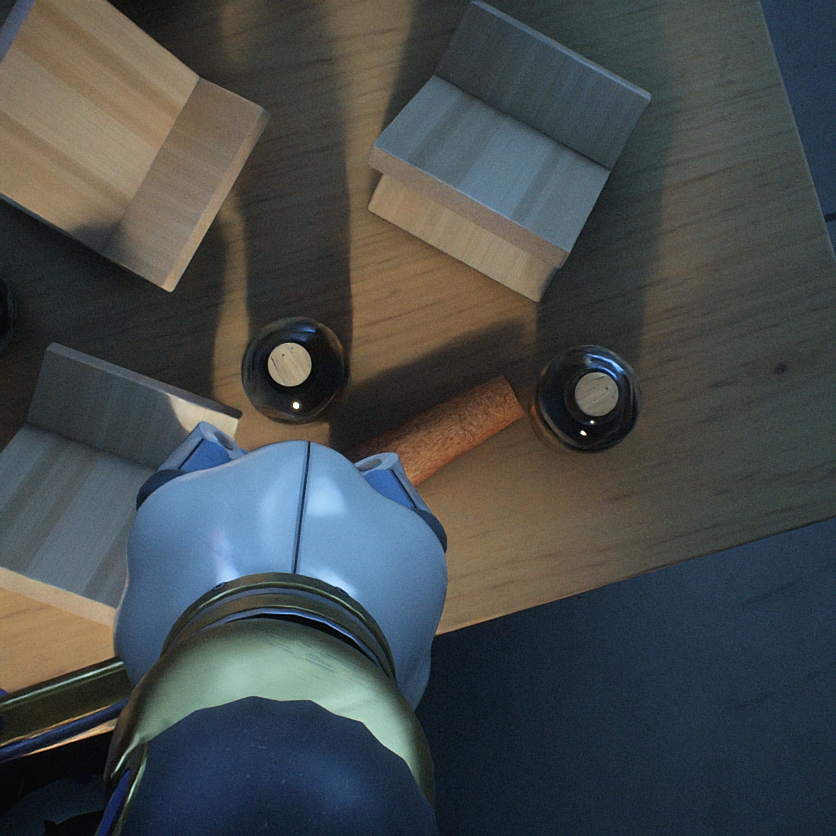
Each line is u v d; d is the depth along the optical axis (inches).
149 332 37.60
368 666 22.23
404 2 37.84
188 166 36.11
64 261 37.64
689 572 72.92
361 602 24.02
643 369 37.64
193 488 24.93
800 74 73.54
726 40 37.85
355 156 37.74
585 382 33.64
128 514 34.72
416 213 37.28
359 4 37.83
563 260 32.67
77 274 37.63
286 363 33.62
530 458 37.57
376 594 24.22
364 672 22.12
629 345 37.65
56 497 34.49
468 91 36.45
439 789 72.60
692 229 37.73
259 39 37.80
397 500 26.42
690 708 72.76
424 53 37.81
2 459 34.95
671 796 72.65
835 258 37.78
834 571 72.95
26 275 37.62
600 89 36.02
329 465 24.98
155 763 19.53
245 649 21.70
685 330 37.67
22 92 33.26
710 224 37.74
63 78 33.84
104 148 35.27
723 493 37.57
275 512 24.35
